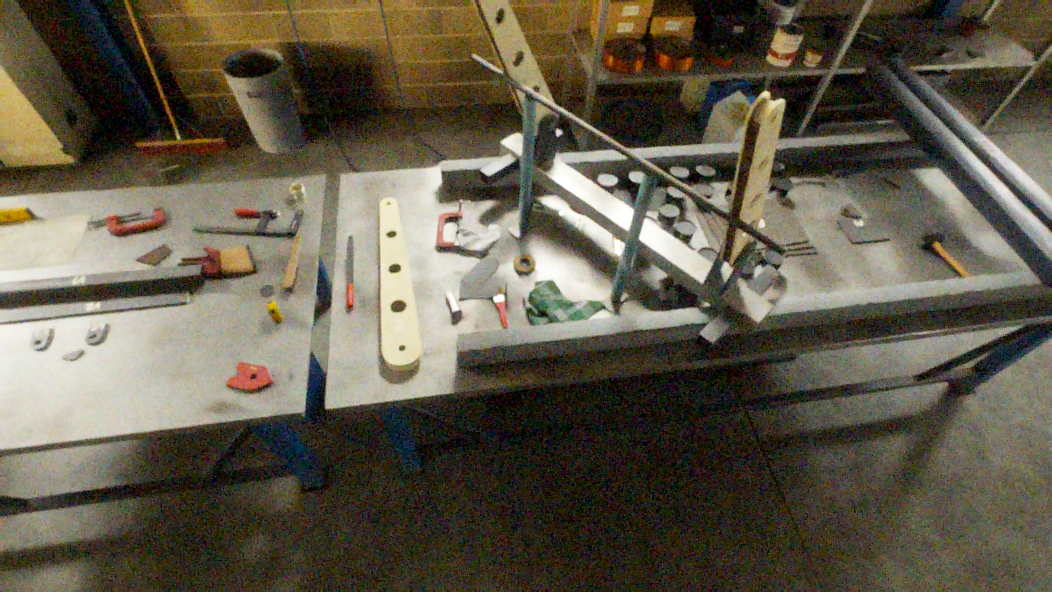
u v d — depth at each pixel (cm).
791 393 280.4
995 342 268.8
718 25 380.1
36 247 225.5
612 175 262.7
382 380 197.2
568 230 248.7
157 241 231.2
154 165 378.1
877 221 264.2
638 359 208.7
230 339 204.0
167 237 232.9
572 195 236.0
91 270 220.0
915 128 283.7
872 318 227.3
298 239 230.7
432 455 254.3
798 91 470.0
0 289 204.7
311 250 232.9
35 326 202.7
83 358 195.8
